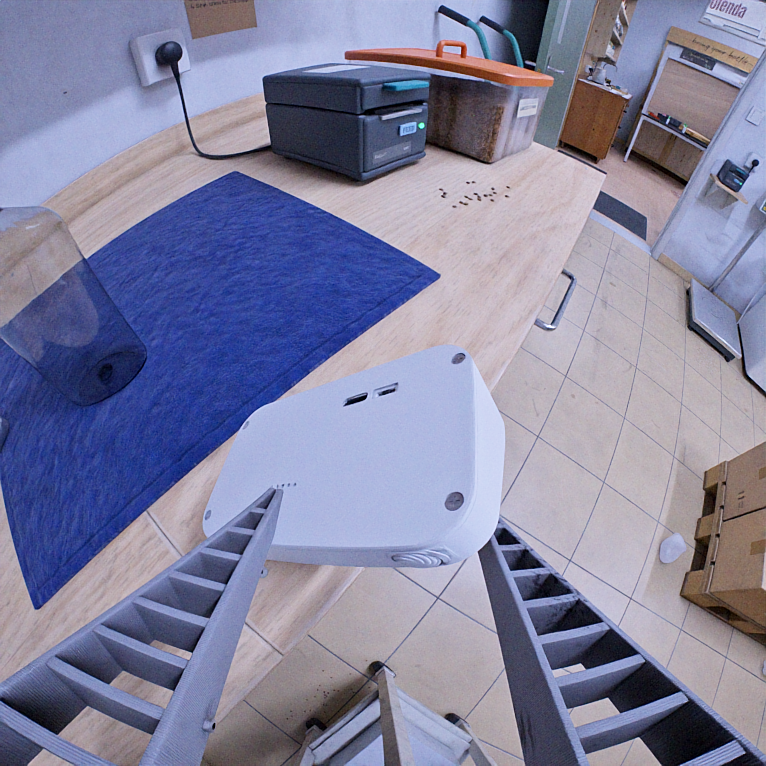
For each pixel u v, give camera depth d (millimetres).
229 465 126
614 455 1118
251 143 471
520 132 416
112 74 293
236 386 217
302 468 101
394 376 105
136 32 271
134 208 376
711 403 1230
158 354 231
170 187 399
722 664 617
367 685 756
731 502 792
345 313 249
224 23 357
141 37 267
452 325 249
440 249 296
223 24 357
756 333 1273
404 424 90
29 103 228
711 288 1578
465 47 364
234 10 348
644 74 2637
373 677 770
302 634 147
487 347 240
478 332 246
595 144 2630
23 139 251
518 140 430
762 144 837
